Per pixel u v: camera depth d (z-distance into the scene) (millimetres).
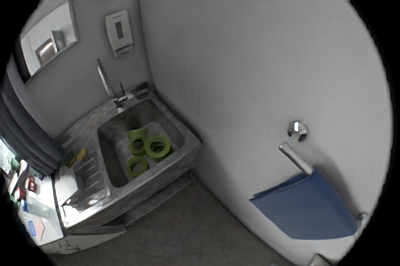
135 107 699
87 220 274
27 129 162
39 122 292
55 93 332
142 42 550
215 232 856
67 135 490
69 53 294
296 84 156
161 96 782
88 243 391
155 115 805
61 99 380
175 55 404
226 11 171
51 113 353
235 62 240
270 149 282
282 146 167
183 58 379
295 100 172
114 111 647
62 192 257
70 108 451
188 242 792
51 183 301
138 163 656
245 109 292
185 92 496
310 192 130
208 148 606
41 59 165
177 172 574
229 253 694
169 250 725
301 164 143
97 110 592
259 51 181
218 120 414
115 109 658
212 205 1036
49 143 319
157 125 837
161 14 314
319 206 112
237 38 198
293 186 164
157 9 309
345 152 100
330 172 138
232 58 239
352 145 83
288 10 88
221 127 421
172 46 386
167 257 670
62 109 409
